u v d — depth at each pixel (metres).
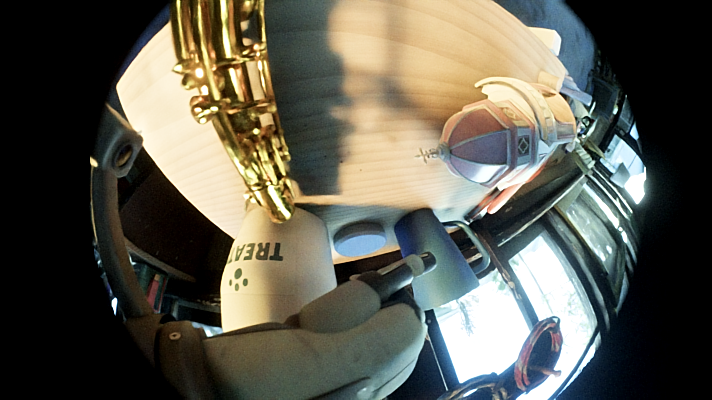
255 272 0.092
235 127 0.054
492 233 0.401
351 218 0.211
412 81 0.096
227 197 0.129
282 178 0.094
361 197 0.183
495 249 0.304
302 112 0.097
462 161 0.096
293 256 0.118
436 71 0.091
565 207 0.434
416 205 0.228
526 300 0.191
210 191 0.116
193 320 0.198
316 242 0.151
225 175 0.111
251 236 0.116
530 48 0.062
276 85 0.077
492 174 0.093
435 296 0.146
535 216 0.399
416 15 0.057
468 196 0.255
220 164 0.102
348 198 0.179
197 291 0.263
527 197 0.526
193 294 0.241
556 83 0.069
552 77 0.070
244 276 0.087
